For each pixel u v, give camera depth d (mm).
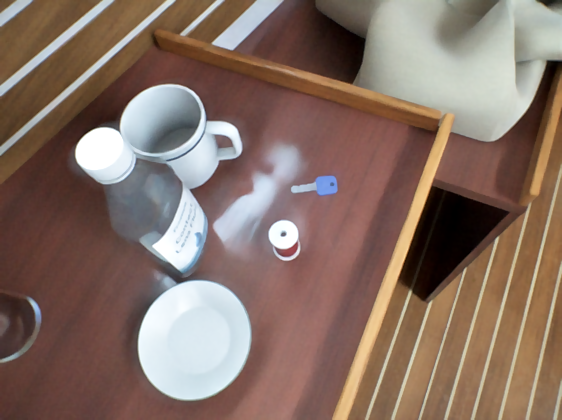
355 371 387
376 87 611
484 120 592
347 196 487
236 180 508
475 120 596
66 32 498
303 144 519
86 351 447
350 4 654
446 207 1249
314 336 431
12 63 465
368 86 620
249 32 757
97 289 472
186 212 398
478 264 1177
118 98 573
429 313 1140
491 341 1099
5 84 476
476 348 1096
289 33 747
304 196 492
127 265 480
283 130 529
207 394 397
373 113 523
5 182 539
